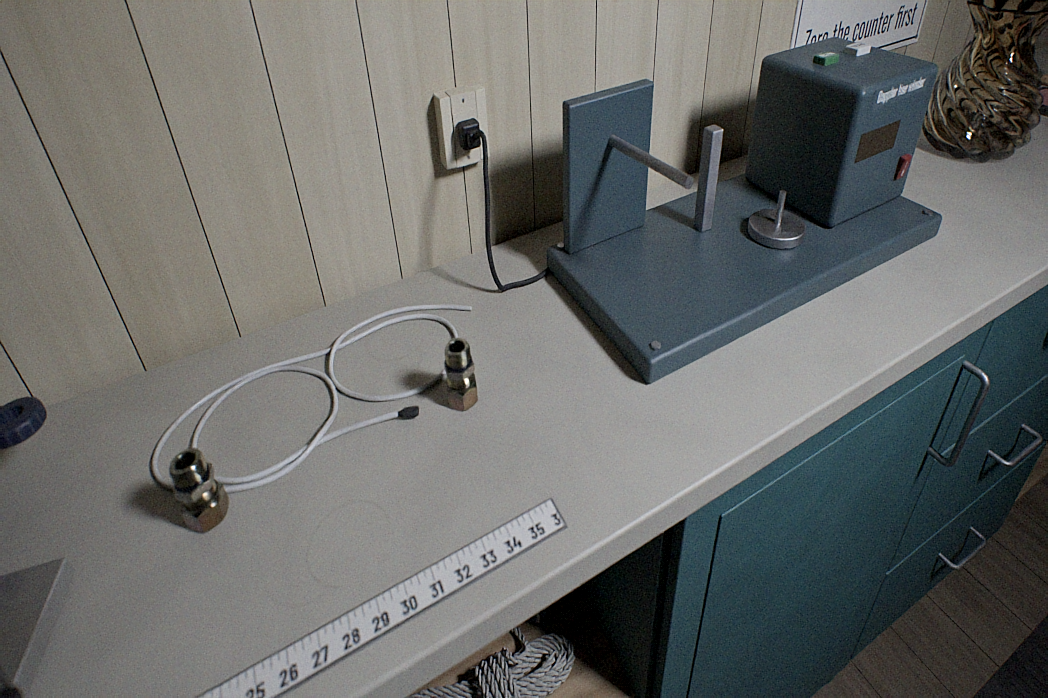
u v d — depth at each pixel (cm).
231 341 74.6
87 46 57.1
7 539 54.0
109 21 57.2
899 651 134.4
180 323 72.3
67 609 48.5
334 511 54.3
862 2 108.4
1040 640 133.9
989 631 136.6
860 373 63.9
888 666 132.2
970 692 127.3
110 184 62.7
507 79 80.3
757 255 76.6
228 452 60.5
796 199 83.9
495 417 62.1
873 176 79.4
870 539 93.5
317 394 66.3
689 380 64.6
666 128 98.1
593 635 88.9
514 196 88.8
